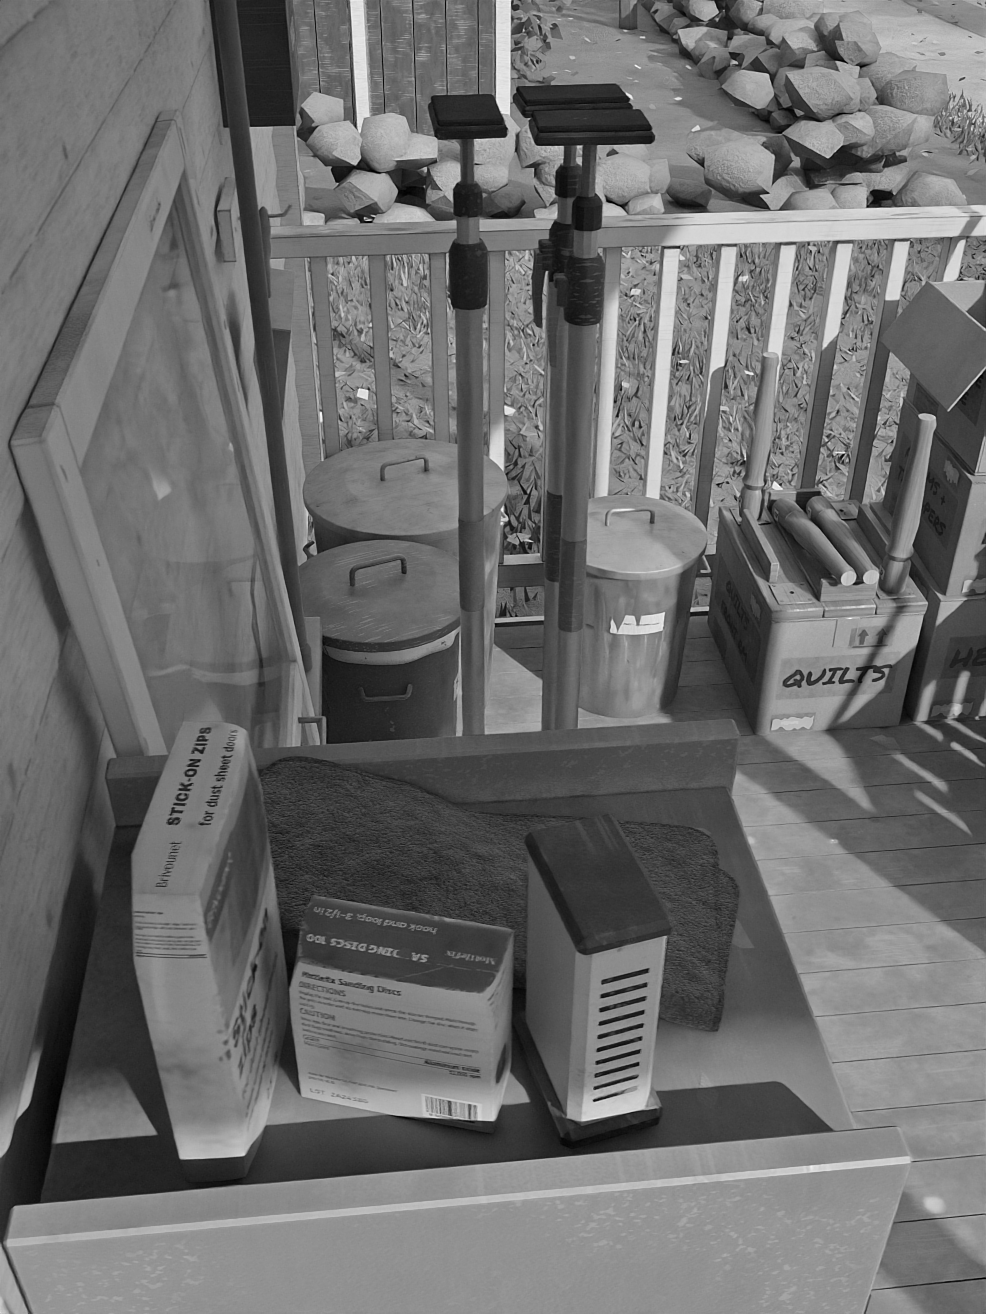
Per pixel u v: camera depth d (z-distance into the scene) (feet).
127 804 2.593
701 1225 1.902
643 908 1.813
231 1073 1.816
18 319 2.442
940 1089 6.447
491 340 8.590
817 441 9.268
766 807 8.148
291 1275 1.869
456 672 7.237
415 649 6.737
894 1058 6.599
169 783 1.787
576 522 4.681
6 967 2.114
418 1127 2.055
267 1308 1.913
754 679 8.635
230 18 4.572
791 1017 2.231
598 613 8.399
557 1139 2.037
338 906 2.001
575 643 4.992
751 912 2.430
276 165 10.236
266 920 2.013
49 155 2.704
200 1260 1.824
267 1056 2.046
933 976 7.035
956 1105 6.370
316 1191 1.820
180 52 4.932
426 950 1.930
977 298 8.372
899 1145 1.879
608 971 1.813
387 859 2.393
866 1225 1.948
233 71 4.668
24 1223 1.780
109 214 3.338
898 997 6.918
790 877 7.646
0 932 2.108
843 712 8.687
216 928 1.702
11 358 2.368
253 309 5.182
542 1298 1.974
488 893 2.375
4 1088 2.037
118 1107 2.084
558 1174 1.842
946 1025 6.768
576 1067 1.934
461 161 4.130
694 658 9.462
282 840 2.435
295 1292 1.896
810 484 9.465
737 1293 2.024
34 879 2.301
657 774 2.690
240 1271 1.850
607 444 9.114
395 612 6.747
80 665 2.760
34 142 2.602
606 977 1.819
